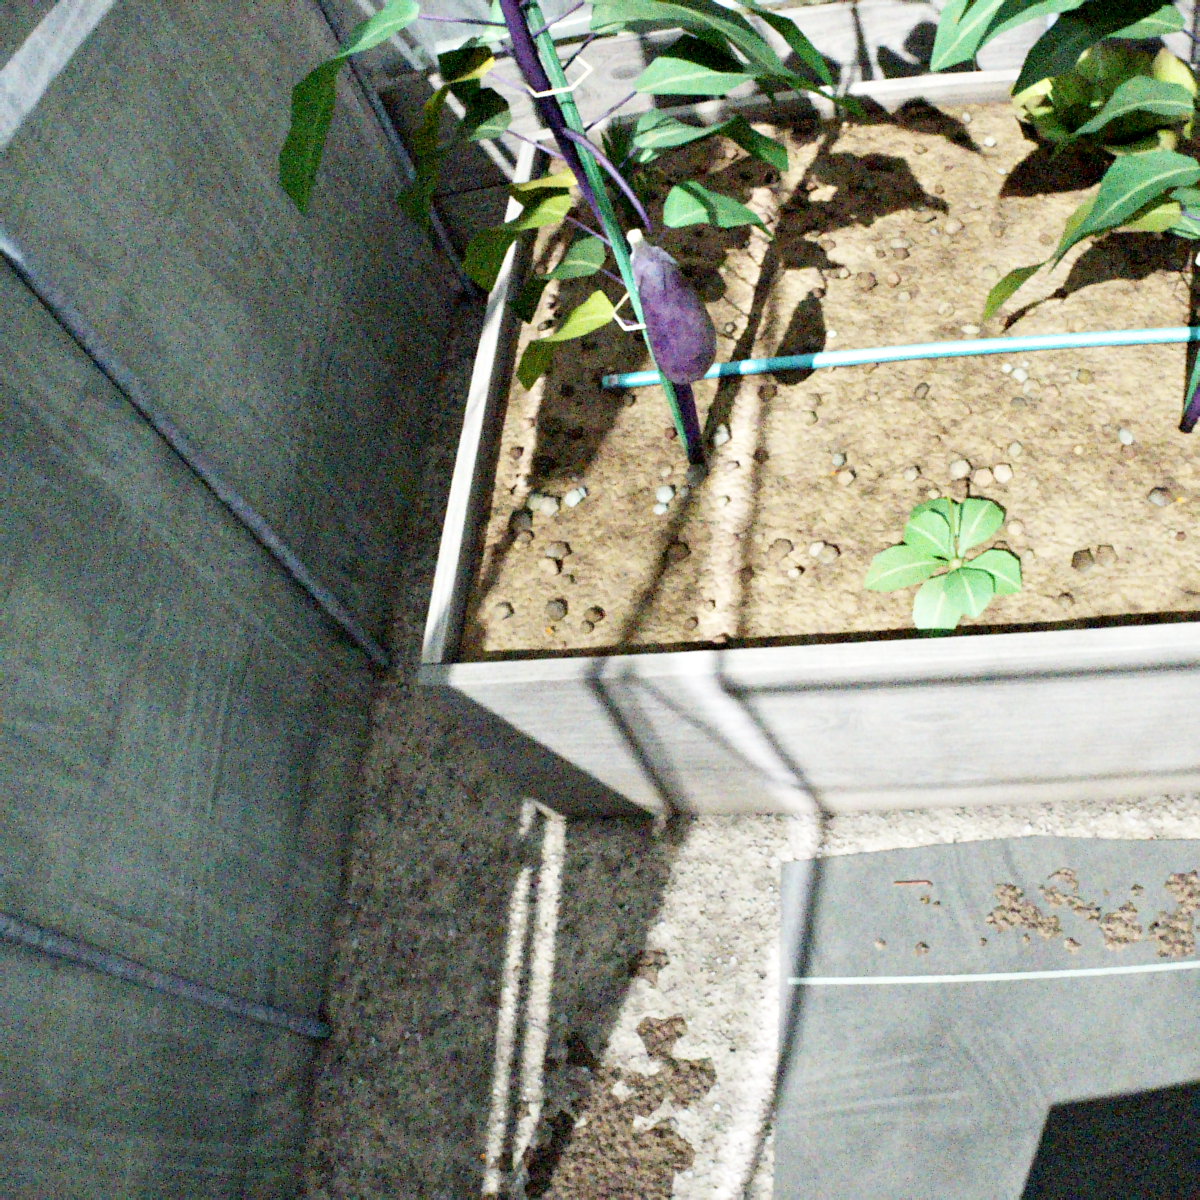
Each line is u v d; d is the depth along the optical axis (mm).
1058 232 1093
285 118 1401
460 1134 1117
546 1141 1091
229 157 1263
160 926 1066
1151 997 998
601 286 1230
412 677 1447
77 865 951
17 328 903
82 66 968
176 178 1152
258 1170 1131
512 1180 1077
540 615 1014
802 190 1223
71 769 957
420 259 1870
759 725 987
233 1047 1165
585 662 928
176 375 1159
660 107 1461
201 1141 1075
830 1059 1061
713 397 1090
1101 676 849
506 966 1207
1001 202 1133
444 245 1701
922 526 916
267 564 1340
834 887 1155
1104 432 954
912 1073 1031
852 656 865
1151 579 866
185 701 1151
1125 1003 1003
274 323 1376
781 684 904
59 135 944
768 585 966
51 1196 830
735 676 896
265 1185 1133
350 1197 1105
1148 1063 965
